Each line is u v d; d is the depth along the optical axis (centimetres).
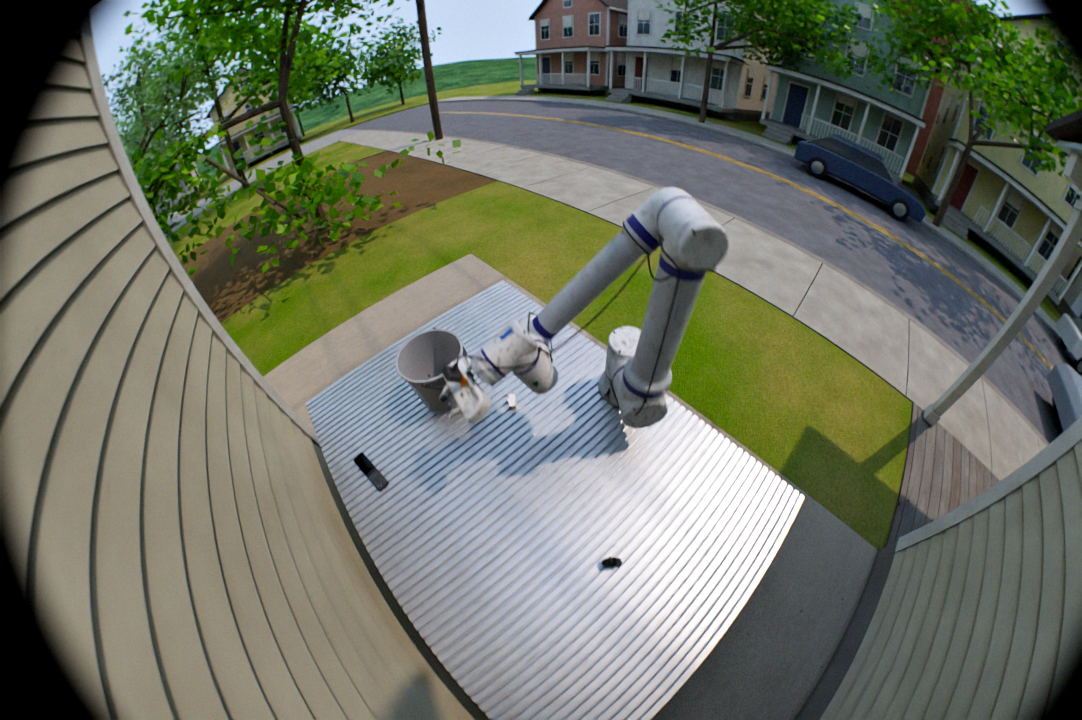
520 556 97.5
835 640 115.7
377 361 153.6
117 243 34.1
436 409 132.4
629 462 119.8
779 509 103.3
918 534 114.4
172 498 34.9
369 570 115.1
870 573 136.9
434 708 67.2
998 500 65.0
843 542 155.5
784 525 99.1
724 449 121.6
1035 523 37.0
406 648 88.1
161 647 13.2
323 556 86.7
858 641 100.9
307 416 224.5
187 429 51.6
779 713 94.8
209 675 17.7
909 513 156.1
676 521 104.2
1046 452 44.1
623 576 93.8
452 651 75.4
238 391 93.0
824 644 116.0
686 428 128.5
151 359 44.4
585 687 69.5
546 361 96.2
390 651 76.7
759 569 90.0
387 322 296.9
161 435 39.9
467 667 72.4
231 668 23.1
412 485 112.6
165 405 45.4
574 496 111.5
